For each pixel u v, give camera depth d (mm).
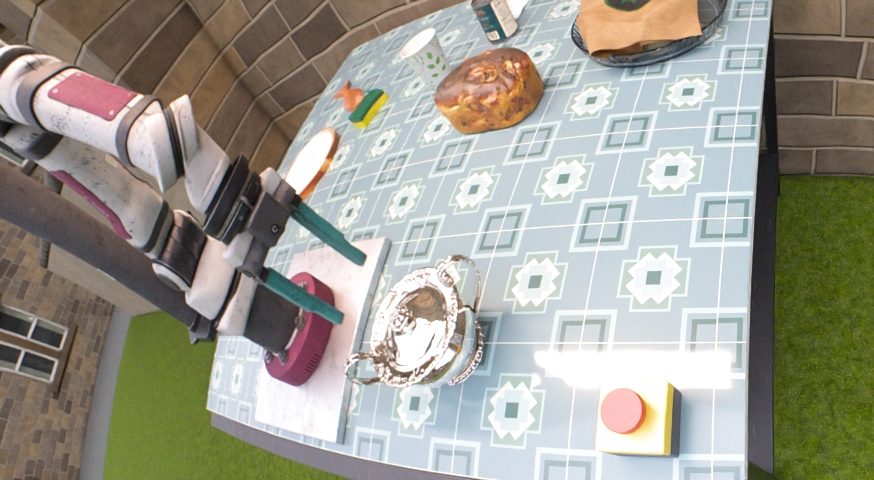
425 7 729
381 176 528
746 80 621
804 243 1521
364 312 434
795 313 1428
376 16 674
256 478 926
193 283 162
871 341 1413
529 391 436
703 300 489
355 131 567
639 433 381
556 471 409
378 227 493
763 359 1129
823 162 1562
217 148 100
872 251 1529
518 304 470
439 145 554
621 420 360
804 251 1510
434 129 567
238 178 127
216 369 352
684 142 569
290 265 455
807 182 1615
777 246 1510
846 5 980
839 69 1177
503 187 528
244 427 342
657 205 530
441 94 485
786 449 1276
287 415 356
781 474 1249
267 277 181
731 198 540
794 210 1567
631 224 518
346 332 414
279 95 682
